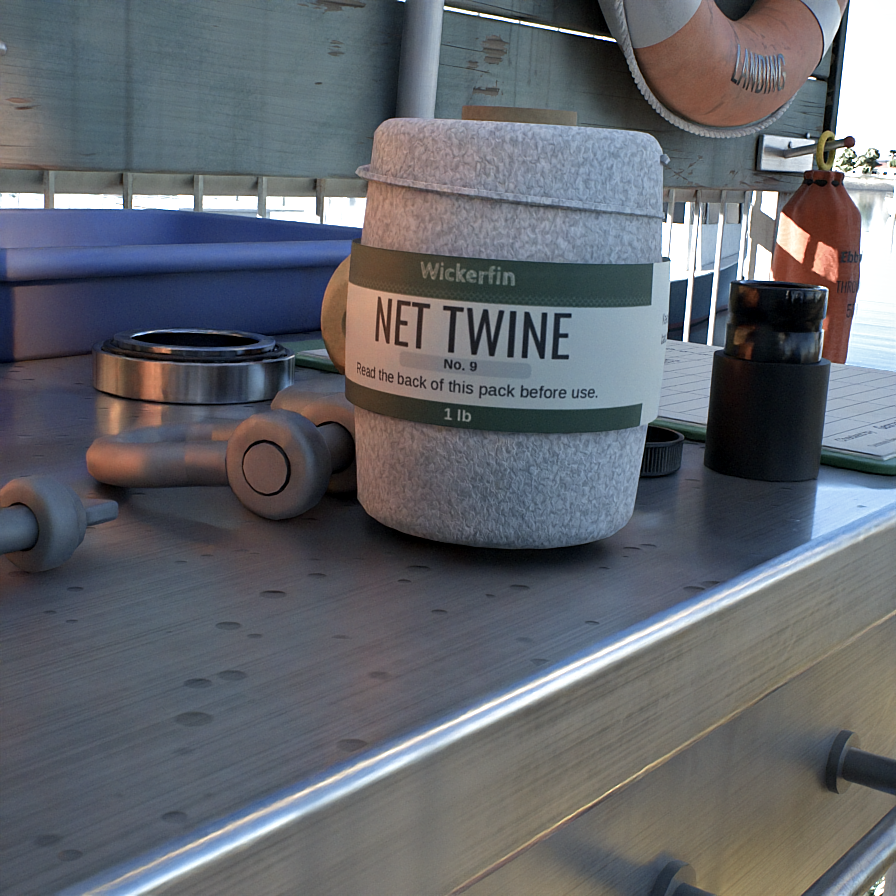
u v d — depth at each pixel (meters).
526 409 0.334
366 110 1.172
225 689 0.262
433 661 0.282
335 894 0.232
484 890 0.326
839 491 0.455
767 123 1.620
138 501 0.392
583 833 0.361
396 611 0.312
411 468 0.348
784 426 0.460
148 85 0.984
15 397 0.533
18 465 0.426
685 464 0.482
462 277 0.330
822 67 1.890
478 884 0.323
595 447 0.346
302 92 1.108
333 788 0.229
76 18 0.928
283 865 0.220
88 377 0.585
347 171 1.165
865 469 0.485
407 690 0.266
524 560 0.357
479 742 0.260
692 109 1.476
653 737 0.320
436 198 0.333
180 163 1.019
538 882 0.346
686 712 0.332
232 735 0.242
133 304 0.651
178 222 0.950
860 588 0.417
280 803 0.220
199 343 0.599
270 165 1.092
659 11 1.352
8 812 0.210
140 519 0.374
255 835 0.214
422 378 0.338
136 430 0.425
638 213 0.339
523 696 0.273
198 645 0.284
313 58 1.111
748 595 0.351
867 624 0.427
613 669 0.299
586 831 0.362
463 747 0.256
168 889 0.200
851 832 0.539
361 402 0.354
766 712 0.449
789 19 1.587
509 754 0.270
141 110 0.983
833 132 1.935
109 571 0.328
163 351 0.543
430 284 0.333
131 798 0.217
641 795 0.385
